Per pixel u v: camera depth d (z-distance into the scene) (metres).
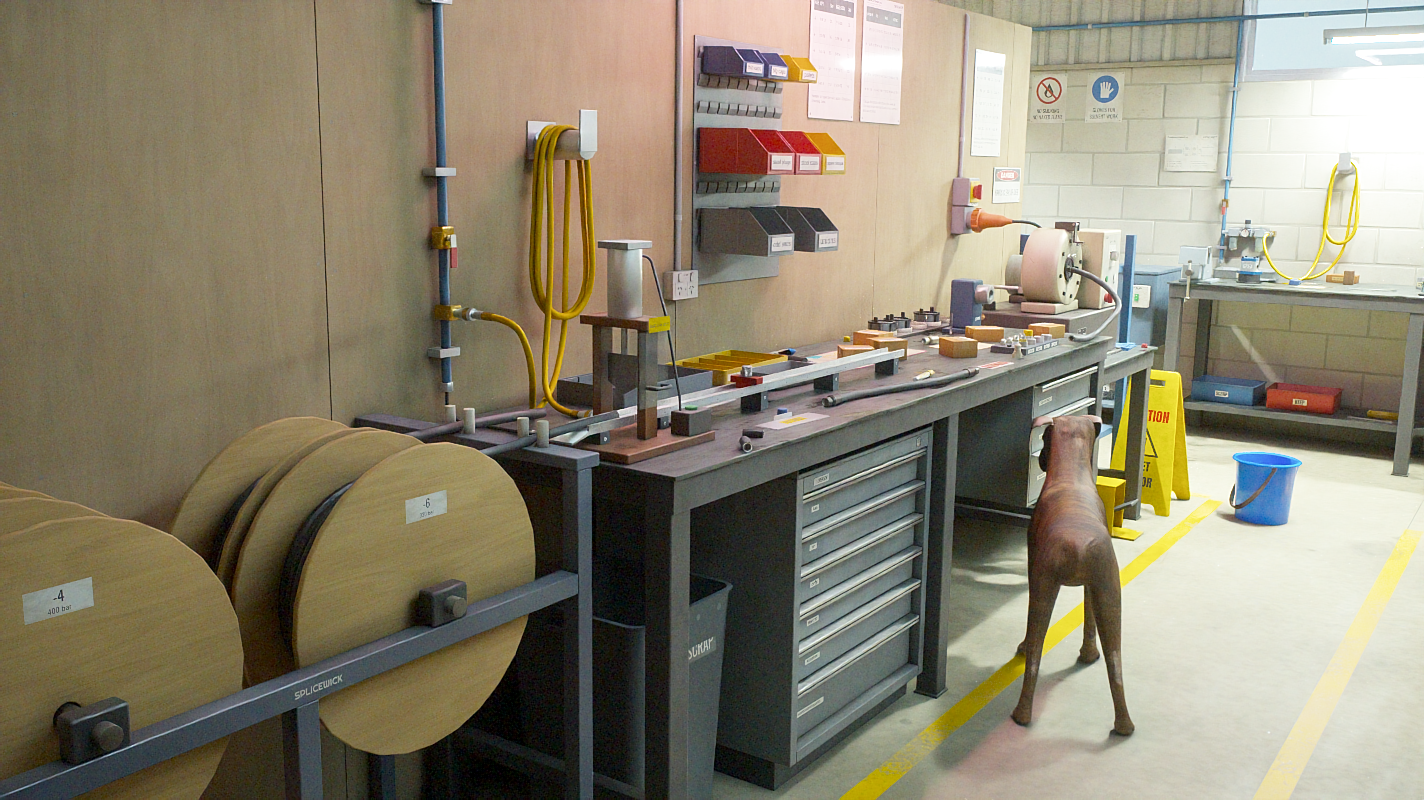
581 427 2.507
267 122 2.406
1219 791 3.036
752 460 2.598
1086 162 7.699
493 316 2.707
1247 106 7.129
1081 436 3.799
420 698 2.121
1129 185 7.569
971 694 3.580
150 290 2.248
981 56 5.060
